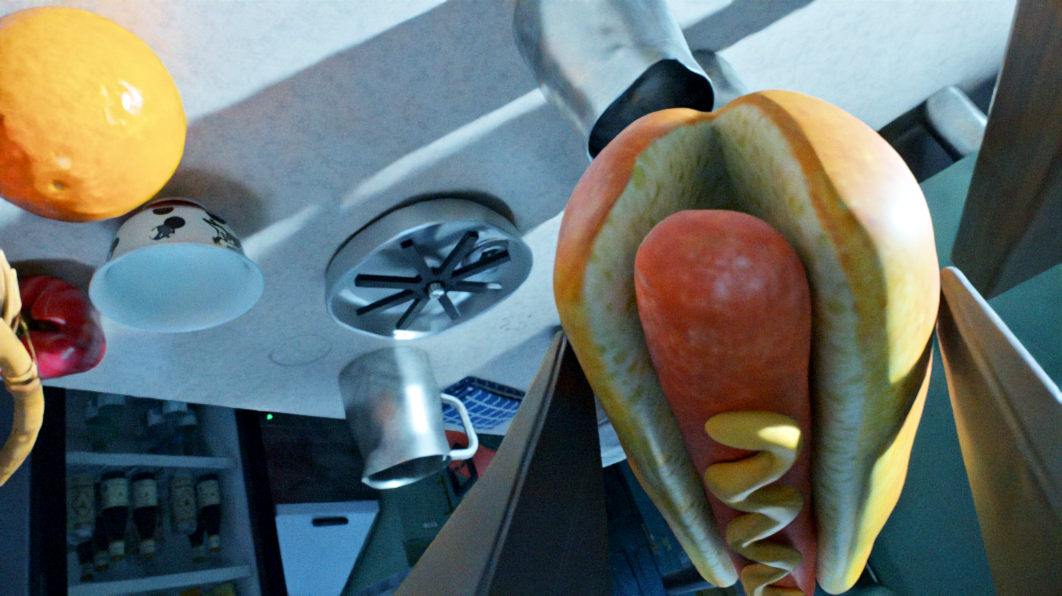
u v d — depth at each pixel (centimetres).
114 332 41.0
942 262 46.1
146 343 43.4
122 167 21.5
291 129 32.3
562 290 7.0
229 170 33.1
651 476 10.2
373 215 40.6
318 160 34.8
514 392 78.7
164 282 35.1
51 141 19.6
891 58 46.3
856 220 5.9
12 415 141.8
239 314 35.8
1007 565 7.6
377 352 56.5
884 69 47.2
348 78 30.9
